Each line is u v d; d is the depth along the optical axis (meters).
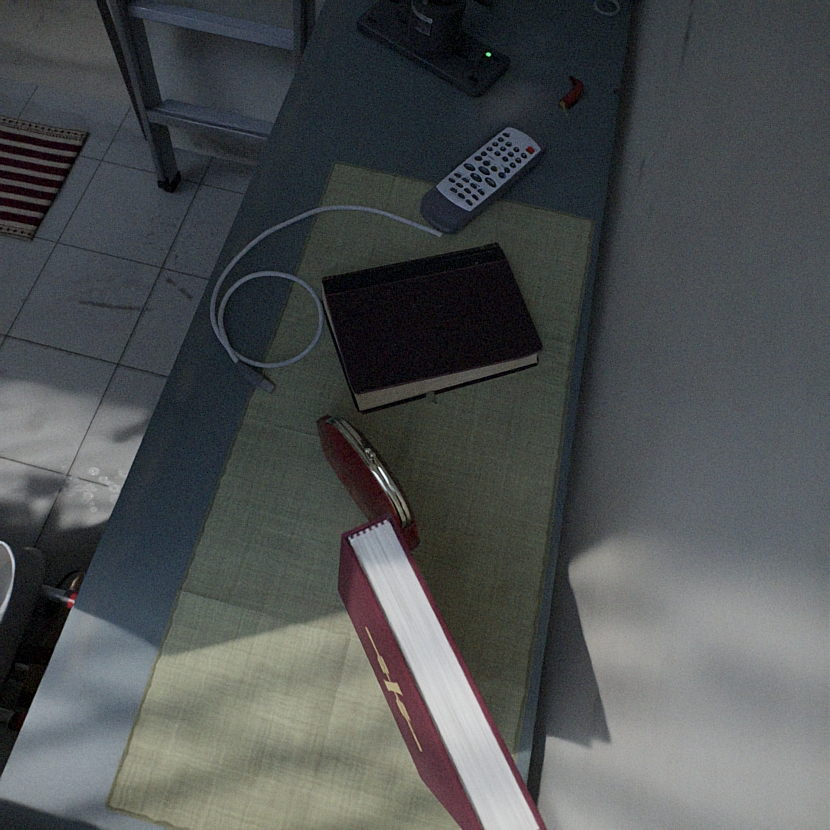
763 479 0.317
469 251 0.622
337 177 0.687
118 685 0.491
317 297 0.622
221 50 1.459
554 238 0.664
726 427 0.365
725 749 0.293
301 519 0.543
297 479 0.556
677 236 0.517
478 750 0.281
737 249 0.407
